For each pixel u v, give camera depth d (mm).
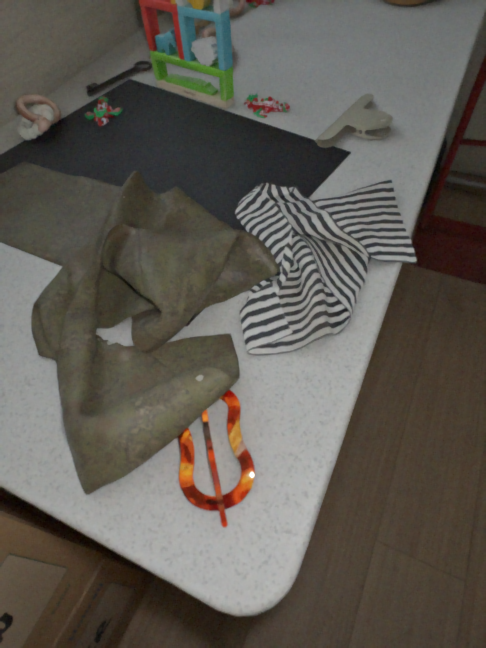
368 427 1084
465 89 1376
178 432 302
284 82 650
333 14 798
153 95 641
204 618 864
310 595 879
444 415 1094
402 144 539
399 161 519
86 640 679
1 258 450
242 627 852
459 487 989
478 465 1017
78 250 410
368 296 397
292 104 610
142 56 728
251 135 564
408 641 827
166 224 433
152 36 602
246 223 435
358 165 518
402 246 432
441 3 806
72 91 664
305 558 918
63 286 391
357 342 368
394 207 459
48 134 589
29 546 459
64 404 313
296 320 382
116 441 293
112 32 802
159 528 288
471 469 1012
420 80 635
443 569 895
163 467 312
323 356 361
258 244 399
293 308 391
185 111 609
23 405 347
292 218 426
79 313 367
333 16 792
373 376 1169
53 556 511
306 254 399
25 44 653
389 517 959
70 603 592
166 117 601
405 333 1247
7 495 827
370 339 370
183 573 272
